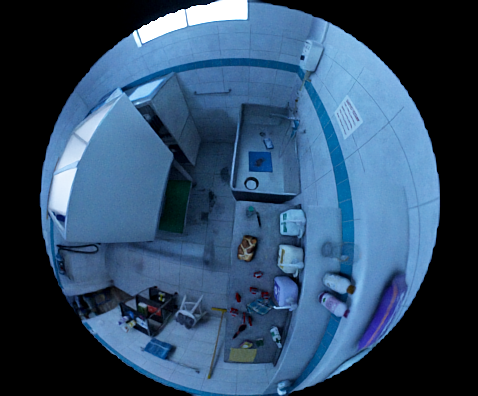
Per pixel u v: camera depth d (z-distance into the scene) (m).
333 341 0.259
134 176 0.734
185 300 1.592
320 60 0.447
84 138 0.675
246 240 0.922
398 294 0.071
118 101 0.414
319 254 0.461
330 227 0.488
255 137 1.620
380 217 0.161
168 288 1.635
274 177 1.470
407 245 0.138
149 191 0.925
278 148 1.572
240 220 1.018
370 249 0.148
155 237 1.049
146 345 0.534
